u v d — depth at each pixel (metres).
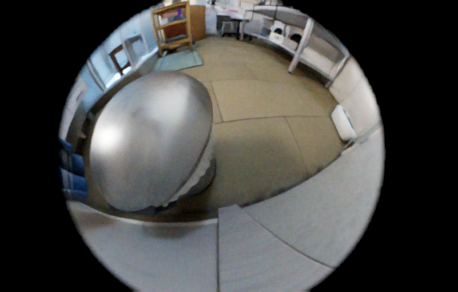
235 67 0.548
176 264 0.053
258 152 0.351
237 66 0.556
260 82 0.495
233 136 0.367
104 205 0.232
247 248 0.066
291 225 0.094
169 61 0.606
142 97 0.056
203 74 0.501
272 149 0.357
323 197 0.113
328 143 0.388
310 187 0.210
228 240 0.090
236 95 0.439
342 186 0.090
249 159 0.342
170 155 0.058
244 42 0.984
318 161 0.349
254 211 0.216
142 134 0.052
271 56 0.764
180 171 0.064
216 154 0.344
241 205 0.295
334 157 0.361
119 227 0.110
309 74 0.760
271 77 0.535
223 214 0.208
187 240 0.115
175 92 0.067
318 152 0.364
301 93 0.512
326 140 0.393
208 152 0.095
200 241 0.111
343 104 0.539
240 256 0.055
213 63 0.563
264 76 0.529
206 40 0.971
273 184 0.316
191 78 0.084
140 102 0.054
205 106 0.080
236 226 0.127
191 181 0.084
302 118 0.423
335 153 0.370
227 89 0.452
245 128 0.380
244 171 0.329
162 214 0.270
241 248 0.068
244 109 0.411
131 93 0.056
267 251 0.052
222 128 0.376
